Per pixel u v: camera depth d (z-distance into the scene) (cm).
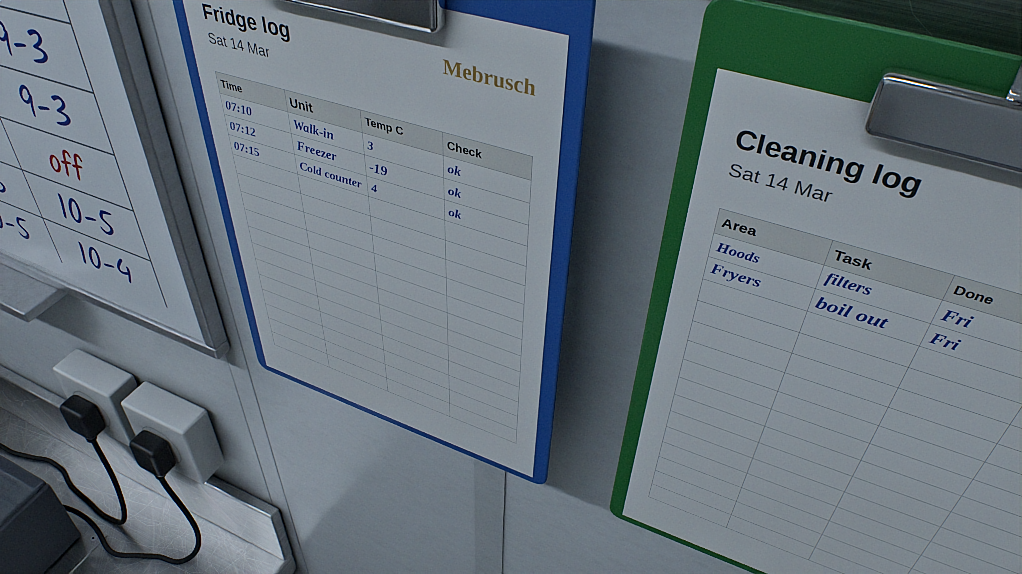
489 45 32.6
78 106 53.9
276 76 39.1
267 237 47.0
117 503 92.6
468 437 49.6
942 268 29.3
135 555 86.5
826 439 36.6
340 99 38.0
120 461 93.1
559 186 35.2
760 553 43.5
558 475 56.5
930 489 35.5
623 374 47.3
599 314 45.3
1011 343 29.7
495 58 32.8
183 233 57.4
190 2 38.8
